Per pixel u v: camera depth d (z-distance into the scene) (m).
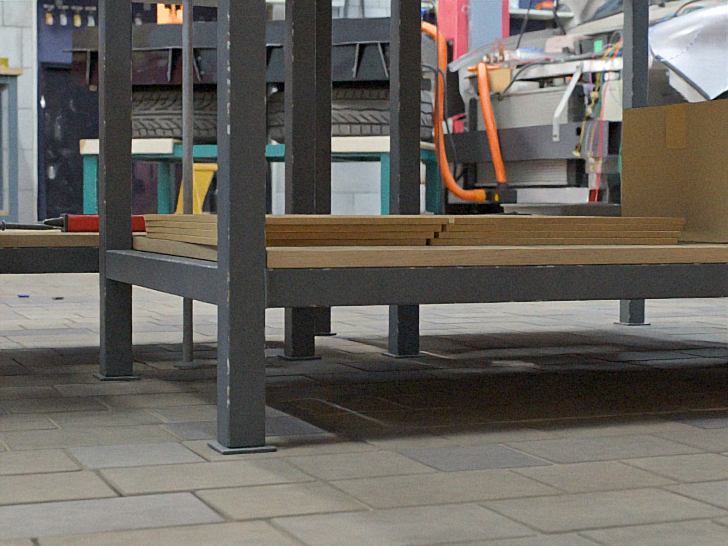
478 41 6.181
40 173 6.963
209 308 3.308
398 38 2.217
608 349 2.392
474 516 1.097
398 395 1.796
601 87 4.814
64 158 6.908
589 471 1.288
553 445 1.423
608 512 1.111
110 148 1.921
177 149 4.709
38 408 1.662
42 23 6.932
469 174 5.261
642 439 1.465
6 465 1.298
